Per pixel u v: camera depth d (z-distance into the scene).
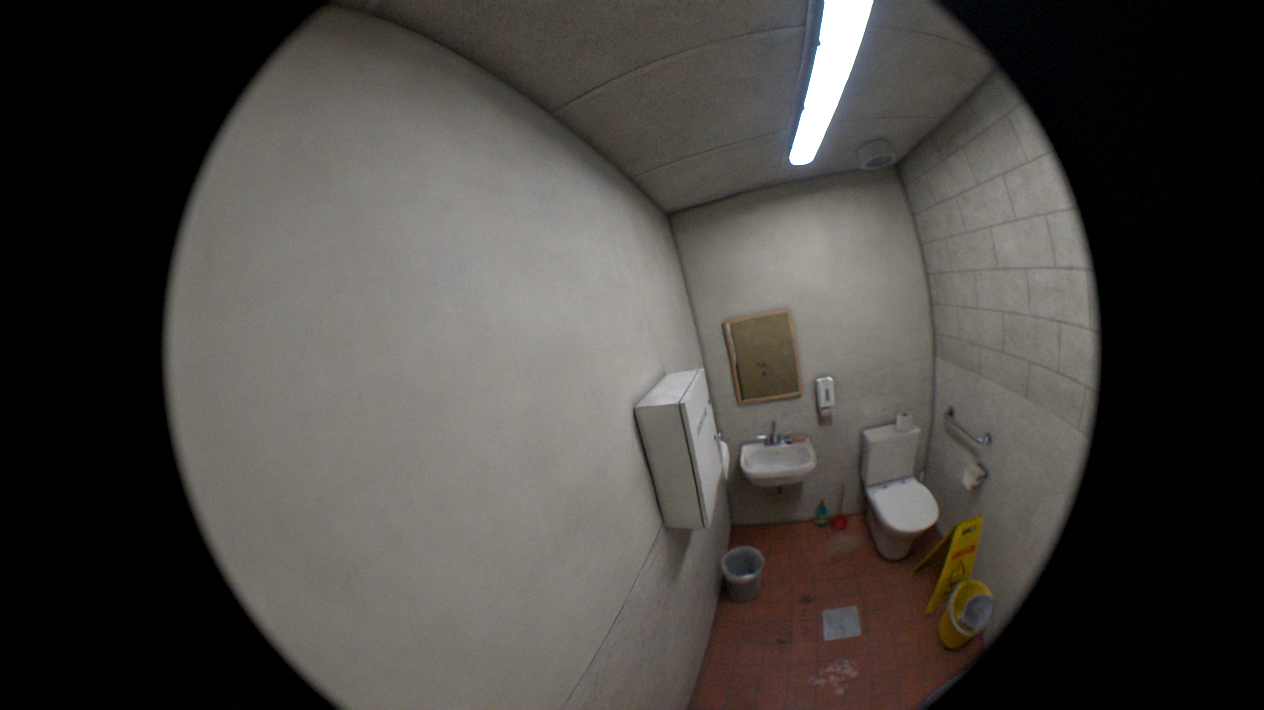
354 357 0.209
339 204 0.189
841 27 0.253
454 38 0.274
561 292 0.579
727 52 0.467
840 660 0.620
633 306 0.933
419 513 0.234
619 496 0.628
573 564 0.430
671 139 0.910
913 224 1.177
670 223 1.820
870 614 0.795
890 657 0.455
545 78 0.489
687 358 1.502
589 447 0.566
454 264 0.346
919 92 0.425
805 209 1.466
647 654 0.538
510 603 0.289
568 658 0.324
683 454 0.752
